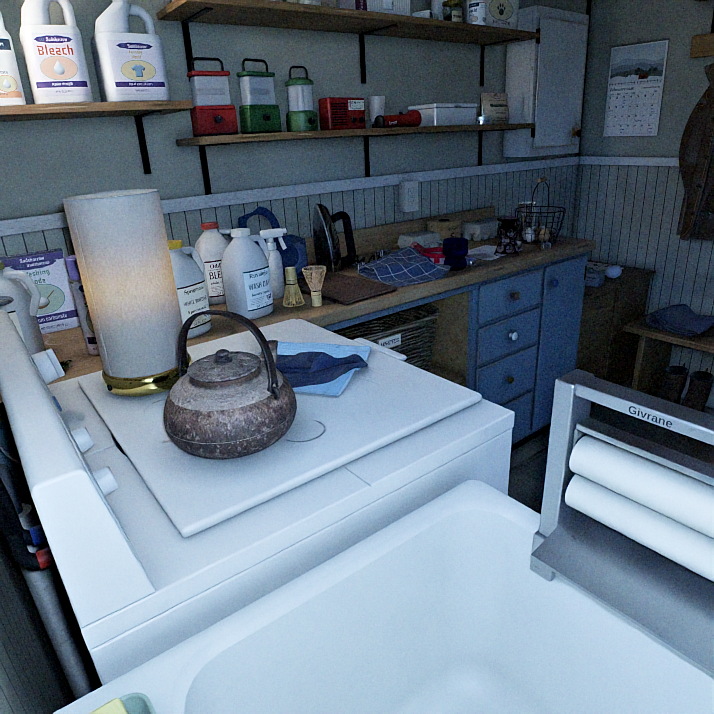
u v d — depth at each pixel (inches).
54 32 47.25
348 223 73.72
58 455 18.87
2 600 25.83
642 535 21.58
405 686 30.16
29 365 27.36
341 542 27.05
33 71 47.60
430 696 31.25
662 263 104.69
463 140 90.89
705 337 91.63
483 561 29.93
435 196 90.22
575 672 26.71
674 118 95.84
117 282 33.50
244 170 68.94
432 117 76.54
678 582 21.31
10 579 32.34
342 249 80.83
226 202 68.12
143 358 35.66
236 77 64.92
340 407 33.88
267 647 23.01
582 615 25.58
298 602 23.59
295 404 30.43
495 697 31.19
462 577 30.43
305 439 30.47
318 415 33.04
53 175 56.09
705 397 98.77
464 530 29.41
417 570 28.23
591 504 23.28
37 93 48.37
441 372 79.89
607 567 22.69
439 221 87.84
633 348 110.97
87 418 35.53
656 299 107.61
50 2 51.51
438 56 82.70
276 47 66.86
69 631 37.31
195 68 61.74
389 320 83.24
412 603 28.66
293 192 73.52
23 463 18.78
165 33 58.72
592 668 25.77
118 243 32.69
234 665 22.11
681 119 94.96
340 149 76.75
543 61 88.41
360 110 69.98
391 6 67.18
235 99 65.63
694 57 89.86
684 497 19.92
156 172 62.44
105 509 18.93
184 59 60.73
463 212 94.61
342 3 67.81
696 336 92.27
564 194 112.58
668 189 99.97
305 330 47.88
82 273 34.03
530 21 86.04
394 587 27.38
